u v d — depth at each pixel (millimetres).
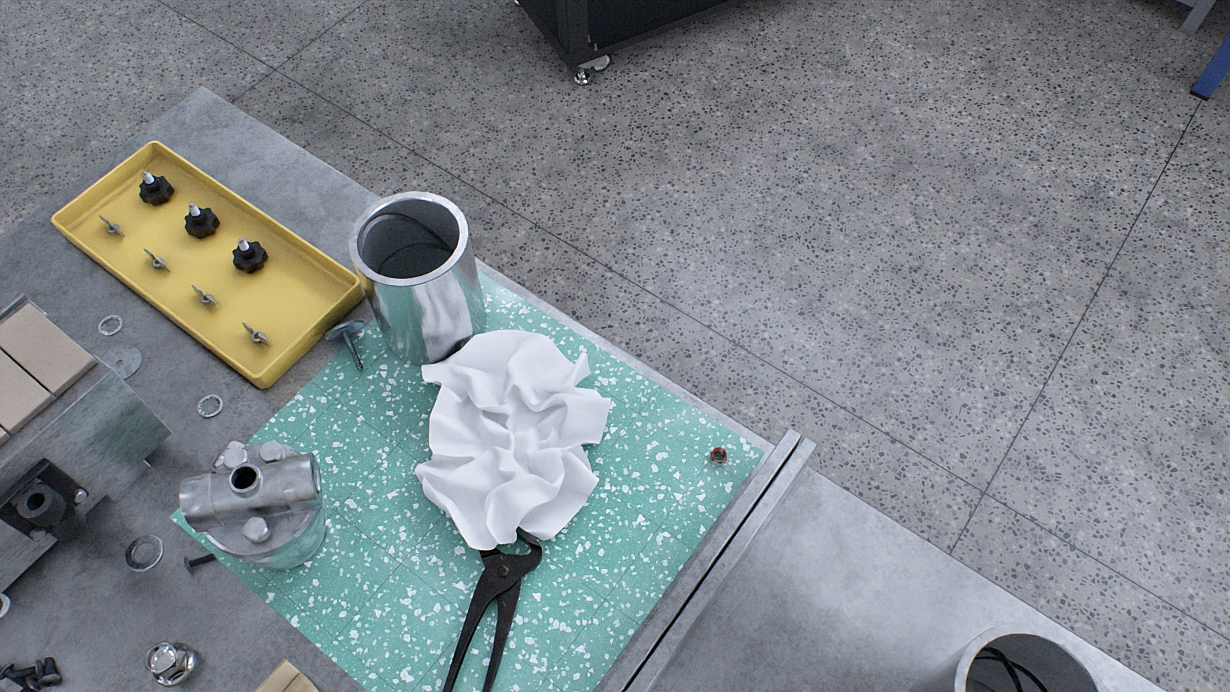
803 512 733
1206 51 2240
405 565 713
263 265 856
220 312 835
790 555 714
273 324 828
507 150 2086
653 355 1800
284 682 646
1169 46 2250
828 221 1969
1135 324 1825
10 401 645
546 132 2114
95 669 674
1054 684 585
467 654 677
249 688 666
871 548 716
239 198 878
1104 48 2247
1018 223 1962
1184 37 2267
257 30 2313
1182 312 1839
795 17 2314
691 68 2220
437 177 2046
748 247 1935
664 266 1912
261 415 783
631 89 2184
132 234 884
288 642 683
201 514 631
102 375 660
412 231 779
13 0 2393
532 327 826
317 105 2169
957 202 1994
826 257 1919
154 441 740
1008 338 1811
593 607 694
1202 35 2271
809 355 1796
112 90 2207
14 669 674
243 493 628
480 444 765
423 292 709
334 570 711
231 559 716
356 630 687
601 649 678
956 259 1914
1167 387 1750
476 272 766
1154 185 2015
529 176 2045
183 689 666
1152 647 1496
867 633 682
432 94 2183
